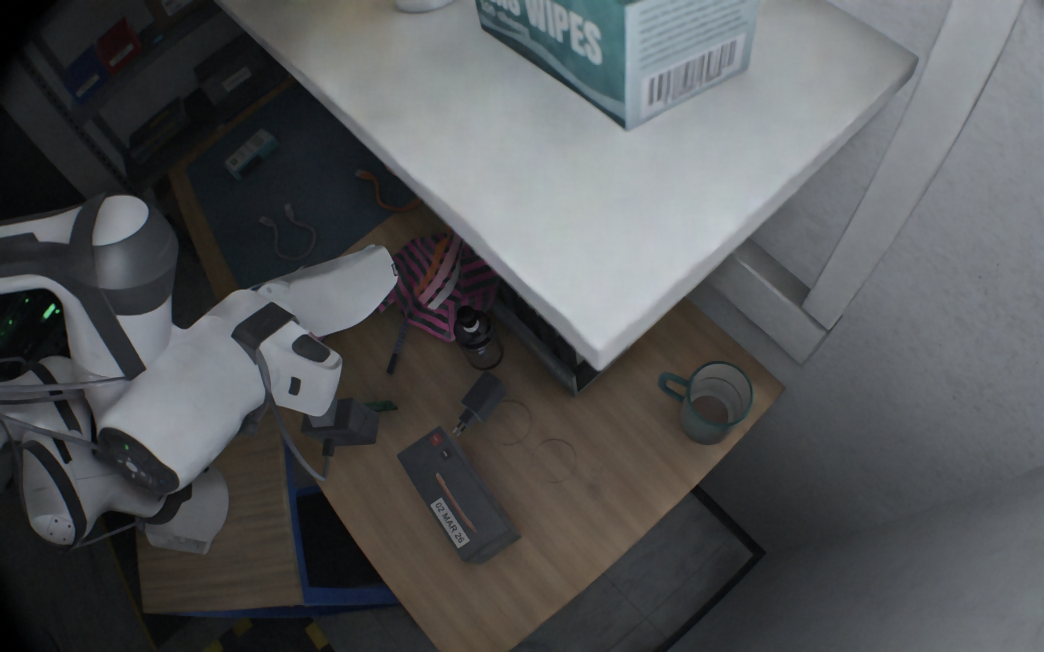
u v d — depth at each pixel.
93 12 1.199
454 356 0.778
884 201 0.344
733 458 1.069
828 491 0.799
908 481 0.583
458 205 0.228
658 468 0.684
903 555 0.535
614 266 0.207
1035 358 0.314
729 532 1.425
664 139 0.234
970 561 0.370
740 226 0.212
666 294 0.203
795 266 0.537
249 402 0.373
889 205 0.342
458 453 0.624
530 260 0.212
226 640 1.376
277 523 0.750
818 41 0.263
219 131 1.102
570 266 0.209
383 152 0.254
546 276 0.208
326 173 0.968
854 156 0.375
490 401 0.707
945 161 0.300
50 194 1.311
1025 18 0.173
